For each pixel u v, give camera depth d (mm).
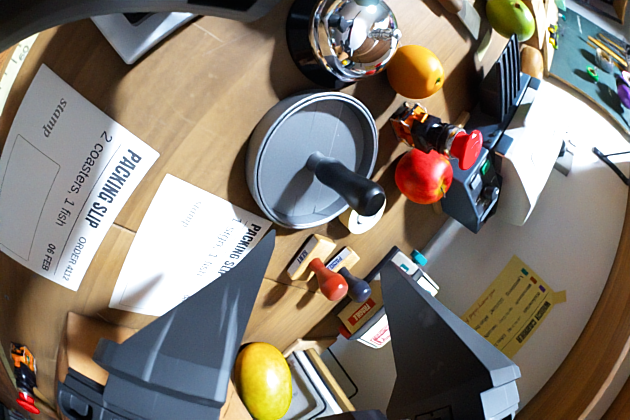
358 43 116
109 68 93
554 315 272
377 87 194
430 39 188
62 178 106
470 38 212
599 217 242
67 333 131
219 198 179
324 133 186
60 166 102
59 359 137
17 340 112
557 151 240
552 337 257
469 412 51
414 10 160
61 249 125
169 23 89
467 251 445
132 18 72
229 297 58
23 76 55
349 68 132
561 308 266
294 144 178
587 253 253
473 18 179
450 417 57
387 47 125
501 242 404
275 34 130
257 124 162
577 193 301
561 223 320
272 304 300
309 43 128
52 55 64
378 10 107
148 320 207
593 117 266
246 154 169
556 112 222
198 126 142
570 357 189
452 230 483
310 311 368
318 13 113
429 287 361
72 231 125
